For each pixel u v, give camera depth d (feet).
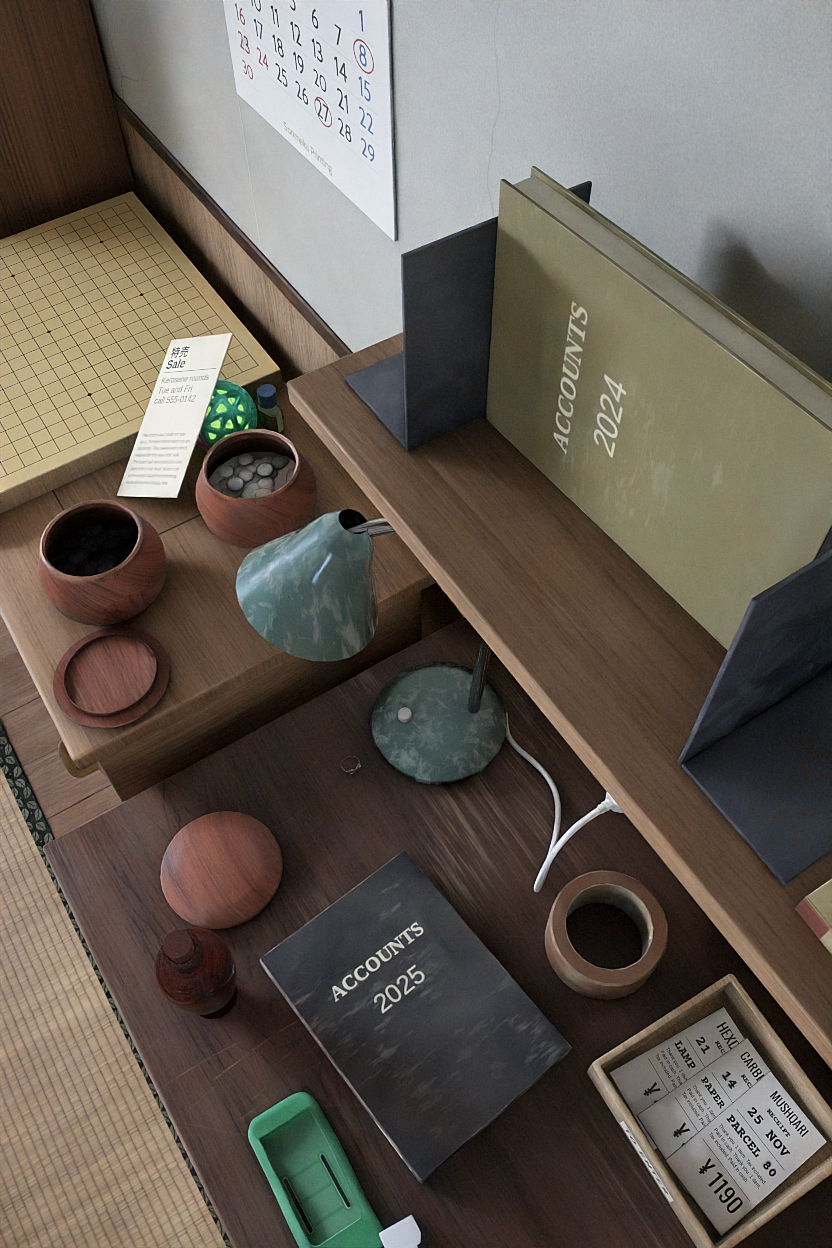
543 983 2.971
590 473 1.840
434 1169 2.633
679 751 1.650
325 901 3.115
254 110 3.251
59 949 5.302
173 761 3.534
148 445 3.759
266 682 3.503
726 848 1.557
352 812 3.279
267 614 2.596
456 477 1.984
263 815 3.275
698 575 1.715
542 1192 2.661
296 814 3.276
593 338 1.630
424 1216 2.631
